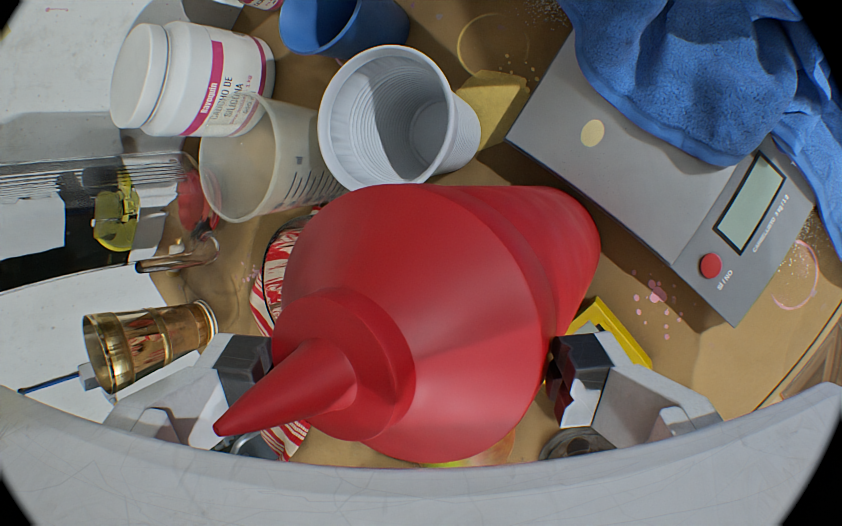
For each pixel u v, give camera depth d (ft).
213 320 1.503
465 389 0.292
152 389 0.236
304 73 1.125
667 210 0.672
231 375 0.273
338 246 0.328
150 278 1.781
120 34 0.944
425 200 0.320
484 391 0.295
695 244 0.660
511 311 0.293
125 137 1.243
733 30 0.461
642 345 0.792
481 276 0.295
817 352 2.285
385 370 0.263
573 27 0.705
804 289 0.570
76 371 1.695
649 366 0.742
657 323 0.771
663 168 0.664
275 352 0.314
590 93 0.709
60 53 0.798
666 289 0.753
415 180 0.709
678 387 0.230
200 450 0.167
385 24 0.841
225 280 1.439
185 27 0.896
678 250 0.671
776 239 0.562
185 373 0.260
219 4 1.163
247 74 1.071
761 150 0.554
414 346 0.282
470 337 0.288
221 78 0.998
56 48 0.772
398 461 1.172
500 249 0.300
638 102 0.644
